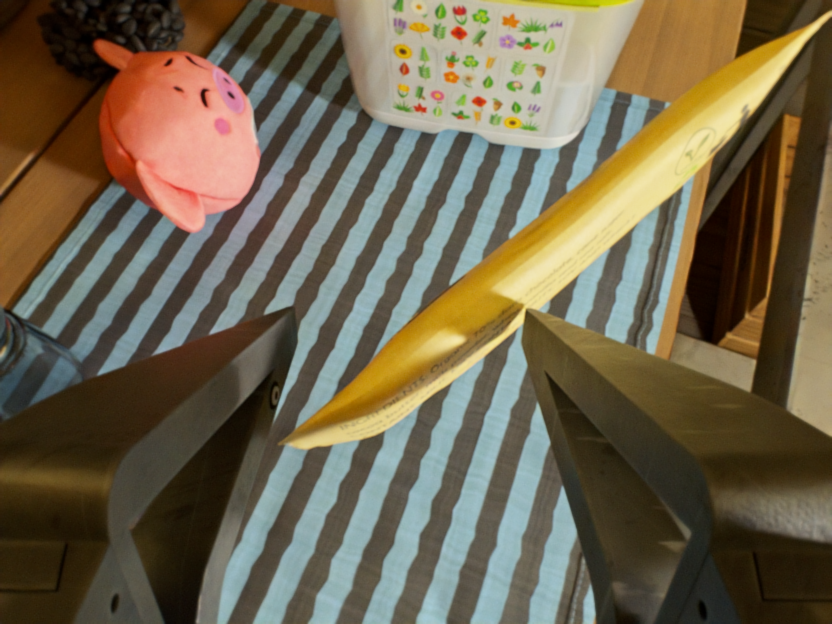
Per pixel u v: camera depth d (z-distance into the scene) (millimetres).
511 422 312
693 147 146
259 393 126
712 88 147
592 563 108
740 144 719
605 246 154
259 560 284
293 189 383
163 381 95
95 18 430
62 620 64
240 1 470
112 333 339
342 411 127
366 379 129
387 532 289
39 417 81
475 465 303
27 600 66
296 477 301
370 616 272
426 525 290
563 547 284
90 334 339
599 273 352
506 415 314
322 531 289
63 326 341
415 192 381
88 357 332
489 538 287
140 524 107
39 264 362
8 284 356
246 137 334
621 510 108
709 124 145
